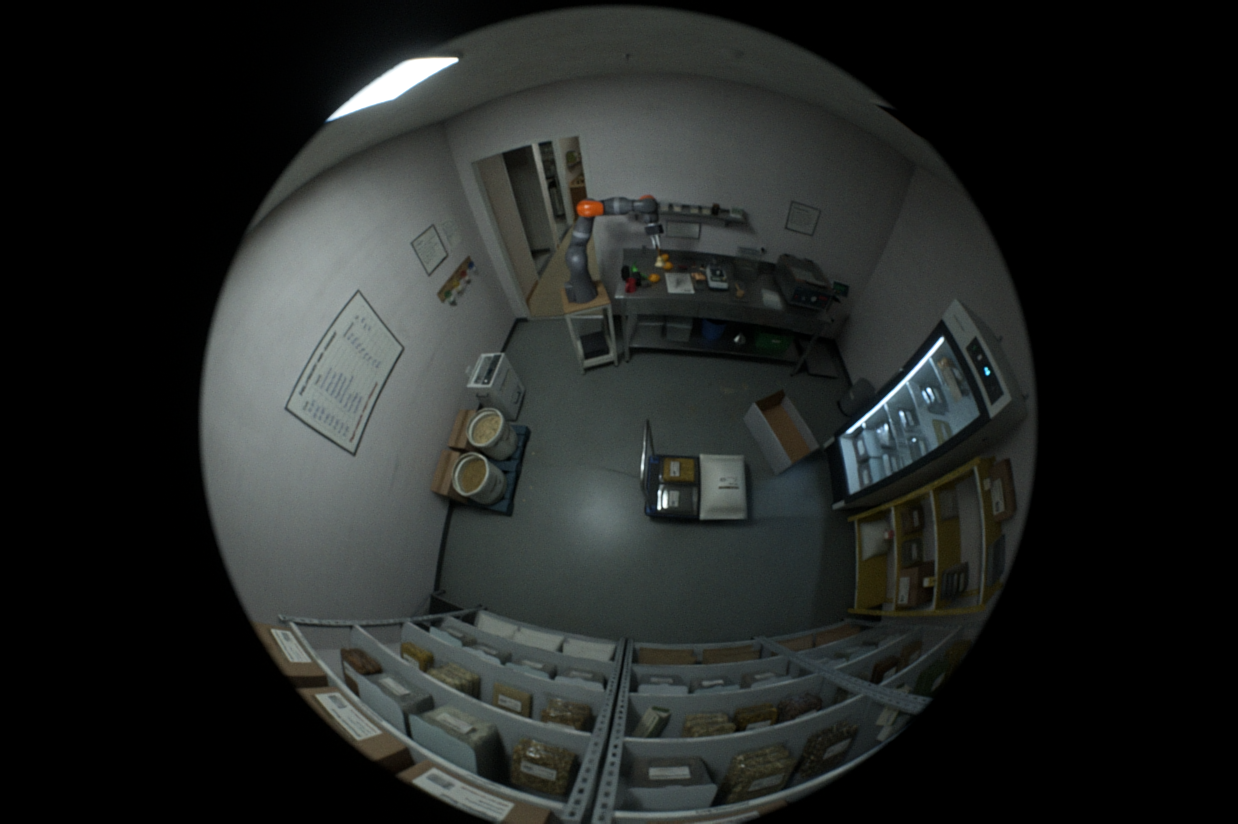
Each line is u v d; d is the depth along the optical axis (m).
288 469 0.654
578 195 4.277
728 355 2.773
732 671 1.036
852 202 1.239
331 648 0.559
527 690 0.782
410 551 1.581
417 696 0.424
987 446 0.579
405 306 1.461
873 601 1.329
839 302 2.077
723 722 0.591
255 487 0.411
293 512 0.647
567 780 0.292
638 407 2.548
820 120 0.704
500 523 2.120
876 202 1.099
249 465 0.387
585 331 3.069
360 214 0.791
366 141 0.412
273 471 0.548
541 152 6.635
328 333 0.871
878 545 1.453
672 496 1.918
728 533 1.962
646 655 1.346
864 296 2.003
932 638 0.535
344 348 1.012
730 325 2.680
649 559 1.927
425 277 1.583
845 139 0.741
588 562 1.945
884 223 1.229
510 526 2.105
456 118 0.946
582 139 1.321
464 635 1.159
